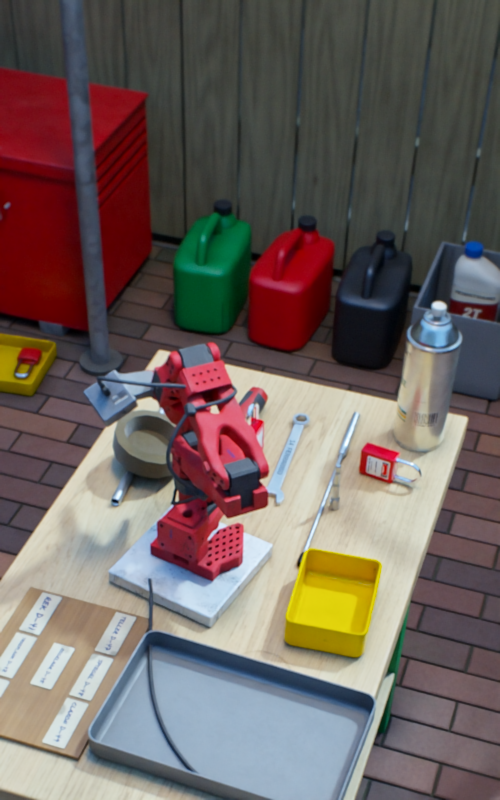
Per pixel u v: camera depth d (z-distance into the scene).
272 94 2.672
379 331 2.610
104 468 1.458
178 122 2.794
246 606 1.301
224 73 2.674
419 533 1.393
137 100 2.650
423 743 1.954
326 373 2.678
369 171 2.726
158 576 1.303
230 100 2.714
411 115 2.604
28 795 1.119
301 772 1.145
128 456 1.403
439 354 1.390
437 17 2.444
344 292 2.596
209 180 2.874
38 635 1.253
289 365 2.695
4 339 2.692
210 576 1.294
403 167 2.693
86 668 1.222
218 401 1.188
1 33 2.780
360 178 2.745
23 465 2.420
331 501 1.408
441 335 1.383
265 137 2.749
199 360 1.199
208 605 1.275
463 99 2.544
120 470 1.456
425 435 1.479
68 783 1.130
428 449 1.498
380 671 1.241
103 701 1.194
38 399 2.577
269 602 1.306
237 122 2.746
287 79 2.636
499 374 2.562
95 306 2.541
